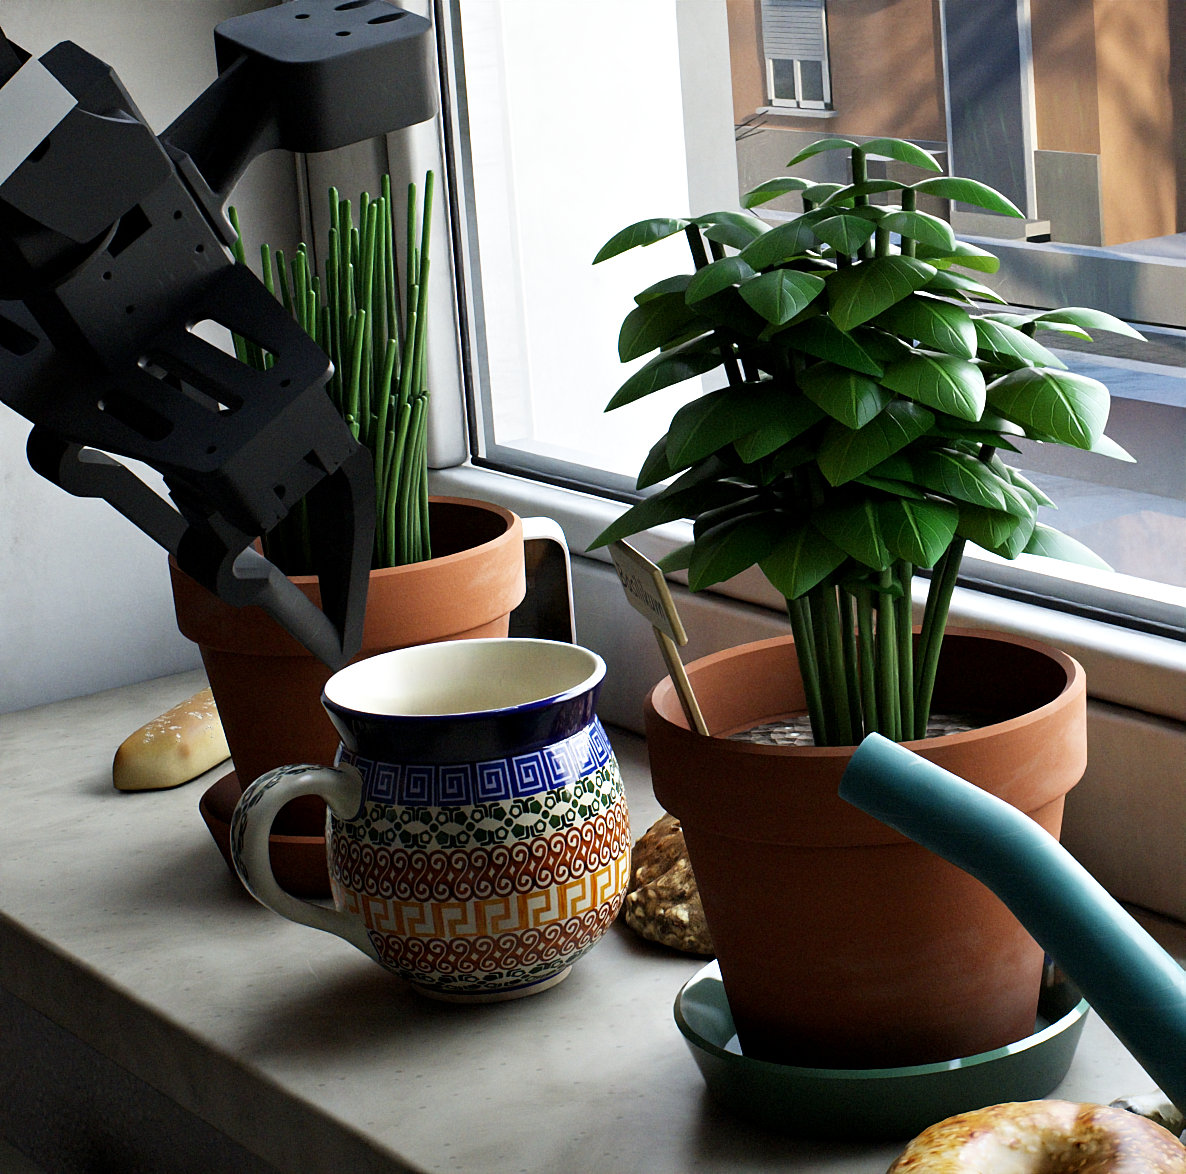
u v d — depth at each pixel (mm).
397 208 1281
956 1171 718
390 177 1283
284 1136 872
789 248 795
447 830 896
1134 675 970
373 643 1003
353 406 1019
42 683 1272
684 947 954
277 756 1023
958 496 801
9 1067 1122
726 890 821
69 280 763
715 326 811
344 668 948
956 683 897
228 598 788
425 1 1267
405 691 962
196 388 805
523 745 904
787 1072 809
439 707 969
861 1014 815
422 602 1009
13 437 1255
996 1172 731
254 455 750
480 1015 916
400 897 900
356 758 912
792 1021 822
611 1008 917
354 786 905
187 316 793
